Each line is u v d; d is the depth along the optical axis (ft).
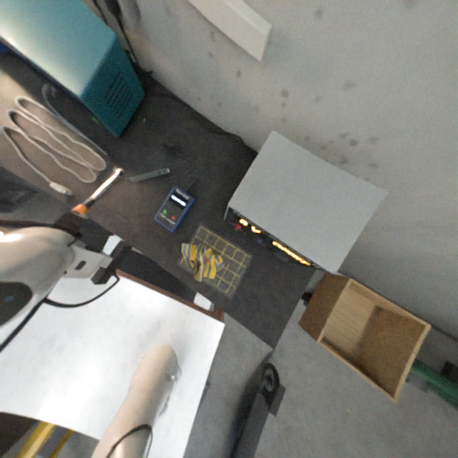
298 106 1.485
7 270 0.624
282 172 1.367
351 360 2.632
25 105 2.255
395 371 2.290
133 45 2.164
